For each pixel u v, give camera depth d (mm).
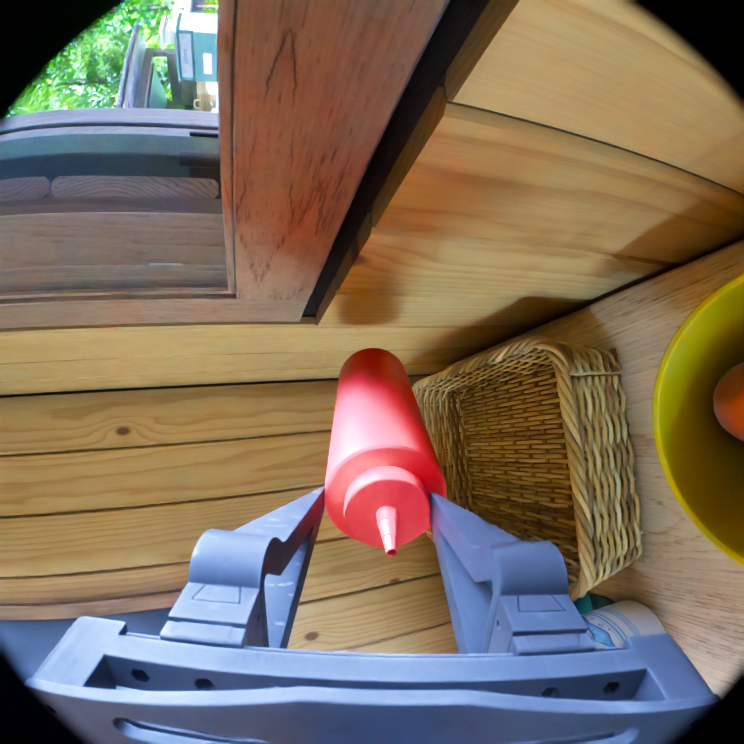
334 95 119
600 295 355
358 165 155
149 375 503
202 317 311
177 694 63
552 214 206
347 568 638
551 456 414
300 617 603
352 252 246
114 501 547
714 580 258
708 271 258
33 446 521
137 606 521
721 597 252
